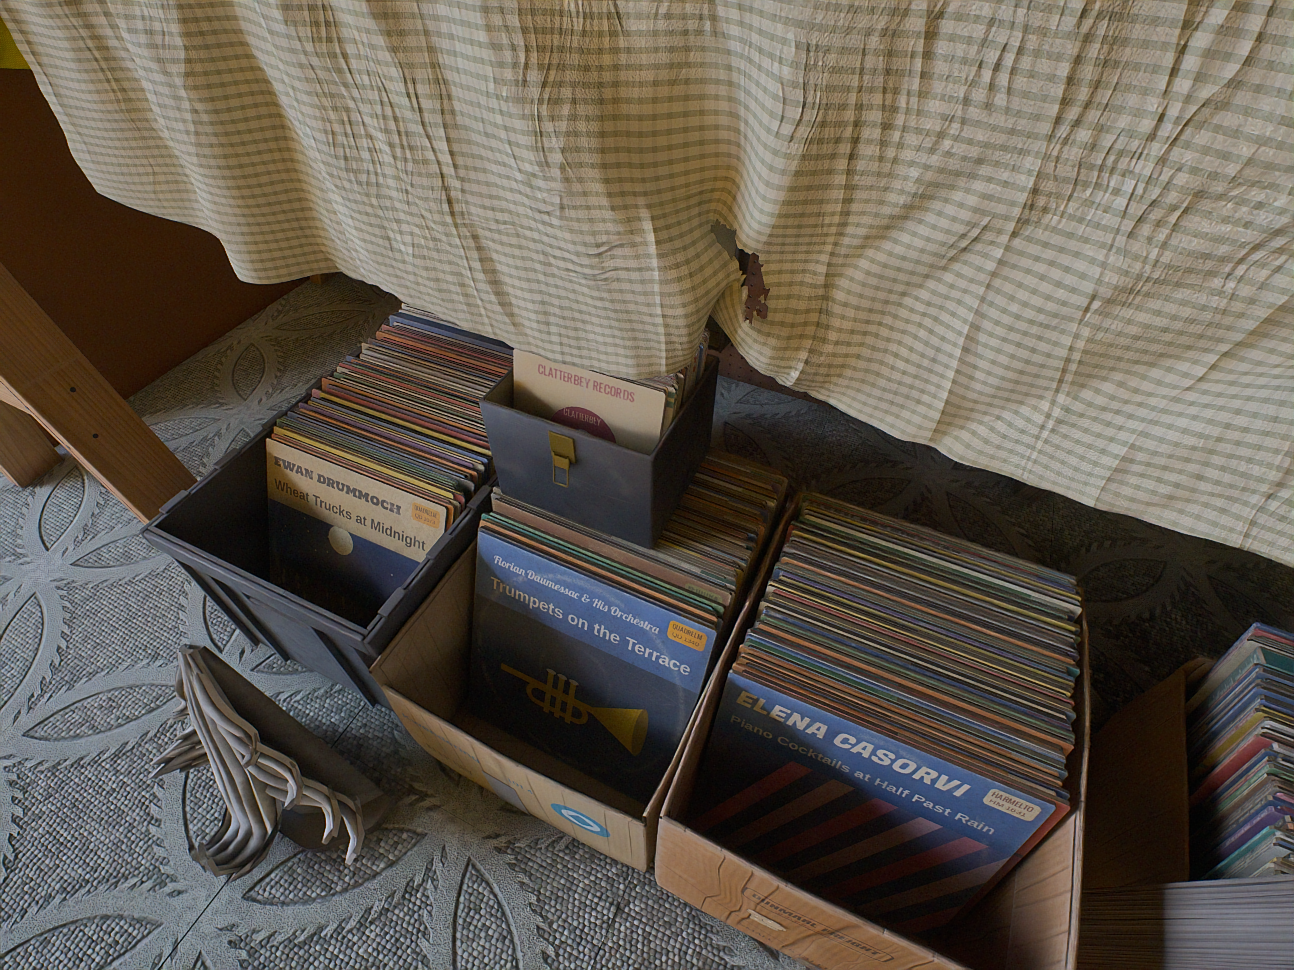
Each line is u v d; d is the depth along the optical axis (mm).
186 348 1493
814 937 601
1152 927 547
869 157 279
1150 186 236
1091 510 1200
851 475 1257
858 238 313
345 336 1559
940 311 323
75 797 847
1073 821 563
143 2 365
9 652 989
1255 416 254
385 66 327
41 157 1217
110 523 1166
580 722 835
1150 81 218
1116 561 1121
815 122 269
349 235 440
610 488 690
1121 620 1042
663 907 773
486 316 421
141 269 1392
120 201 532
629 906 774
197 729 689
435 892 782
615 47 288
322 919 760
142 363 1418
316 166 418
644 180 315
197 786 860
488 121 319
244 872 762
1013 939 591
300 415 926
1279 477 256
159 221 1410
